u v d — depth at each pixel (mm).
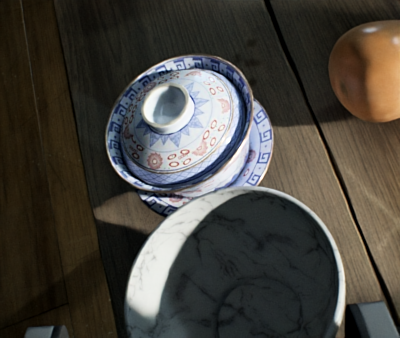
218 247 494
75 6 687
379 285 472
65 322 1479
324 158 525
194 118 477
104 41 653
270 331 479
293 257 479
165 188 476
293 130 544
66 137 1696
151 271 476
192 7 634
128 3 664
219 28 613
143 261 469
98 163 594
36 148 1713
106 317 1452
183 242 487
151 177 483
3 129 1779
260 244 489
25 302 1534
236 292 499
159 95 488
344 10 577
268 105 562
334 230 498
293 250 477
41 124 1742
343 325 467
